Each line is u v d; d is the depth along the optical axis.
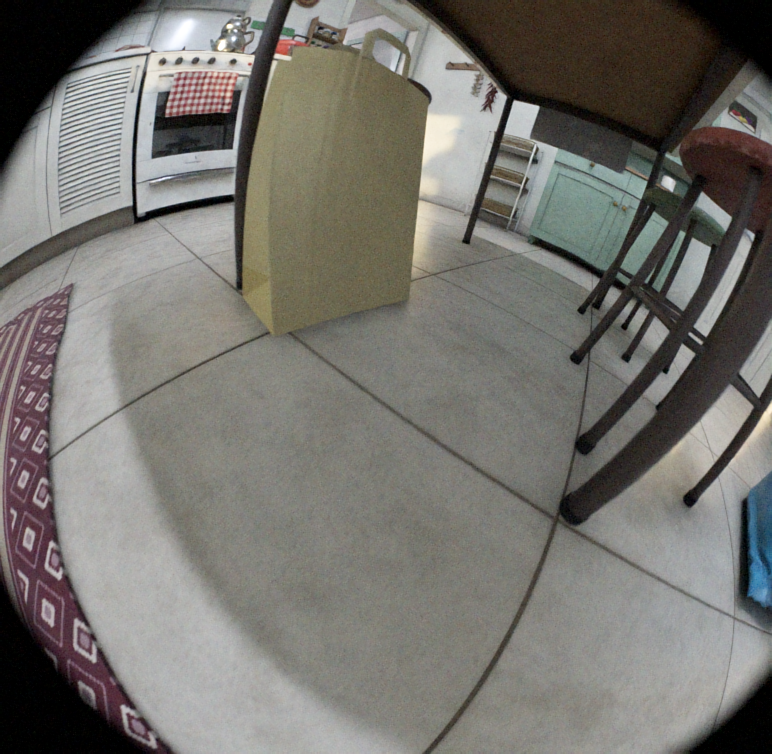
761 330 0.079
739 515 0.258
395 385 0.335
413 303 0.517
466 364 0.404
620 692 0.088
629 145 0.588
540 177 1.834
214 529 0.160
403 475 0.247
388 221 0.390
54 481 0.098
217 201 1.151
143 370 0.242
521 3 0.165
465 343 0.449
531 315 0.632
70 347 0.210
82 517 0.101
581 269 1.707
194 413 0.229
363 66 0.187
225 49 0.456
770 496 0.185
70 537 0.080
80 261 0.410
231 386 0.270
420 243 0.912
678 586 0.170
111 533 0.111
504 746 0.067
